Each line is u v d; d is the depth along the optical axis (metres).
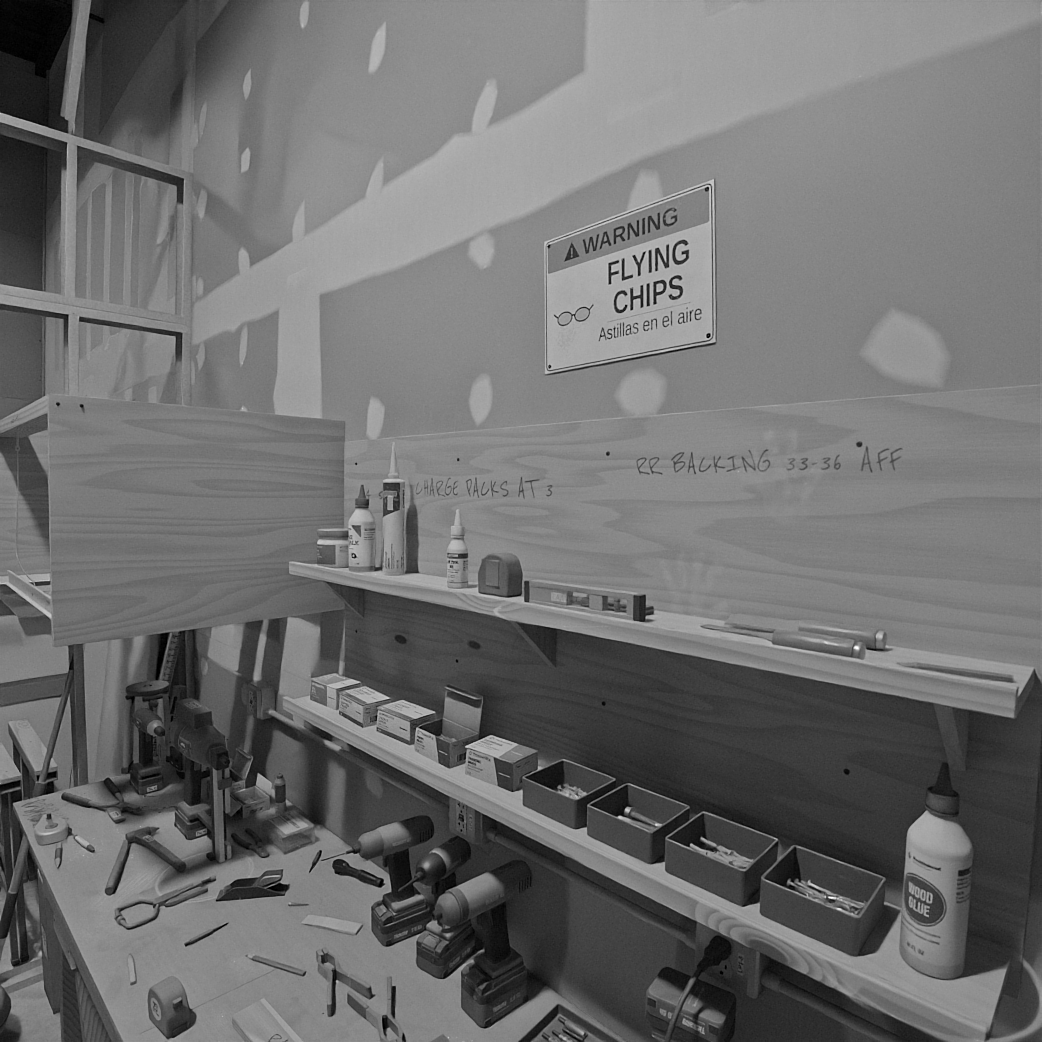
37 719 2.950
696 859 0.866
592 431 1.150
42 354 4.665
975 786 0.758
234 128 2.244
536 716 1.261
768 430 0.929
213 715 2.482
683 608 1.032
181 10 2.622
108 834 1.807
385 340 1.618
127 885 1.572
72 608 1.315
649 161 1.076
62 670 3.019
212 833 1.709
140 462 1.398
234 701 2.334
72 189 2.238
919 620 0.799
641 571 1.086
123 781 2.145
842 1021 0.857
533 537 1.255
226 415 1.529
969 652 0.762
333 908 1.513
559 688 1.218
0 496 1.894
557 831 0.989
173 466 1.448
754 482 0.946
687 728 1.031
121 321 2.373
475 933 1.432
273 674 2.100
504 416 1.330
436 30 1.457
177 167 2.653
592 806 1.005
